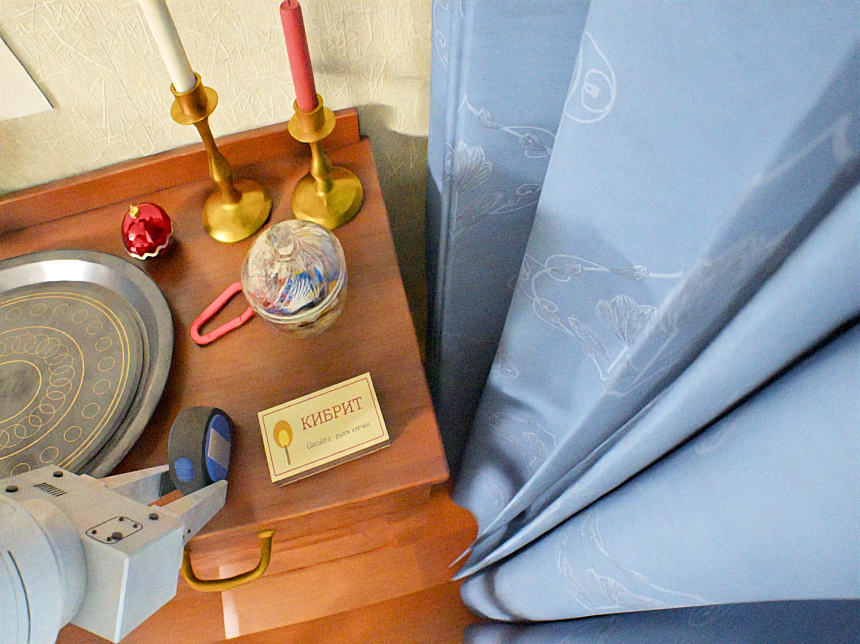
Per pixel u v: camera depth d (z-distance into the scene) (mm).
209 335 489
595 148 226
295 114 484
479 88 308
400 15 511
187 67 399
